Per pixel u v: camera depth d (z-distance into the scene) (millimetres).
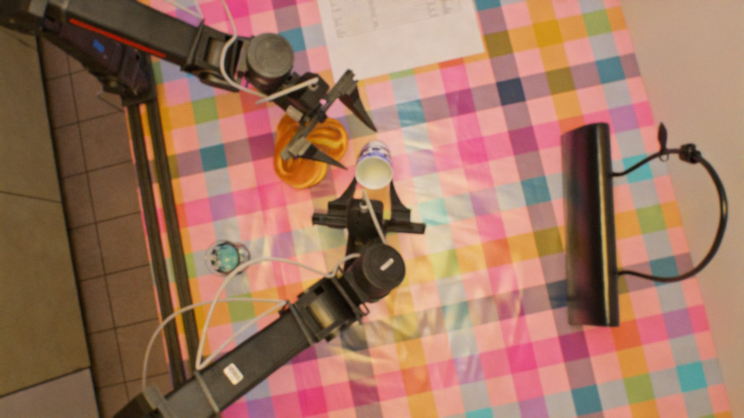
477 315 977
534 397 957
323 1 1052
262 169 1025
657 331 957
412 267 992
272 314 997
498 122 1010
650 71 968
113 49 851
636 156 990
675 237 971
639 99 1000
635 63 1007
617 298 846
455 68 1025
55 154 2014
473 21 1032
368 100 1027
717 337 932
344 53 1039
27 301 1583
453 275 986
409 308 984
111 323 1938
